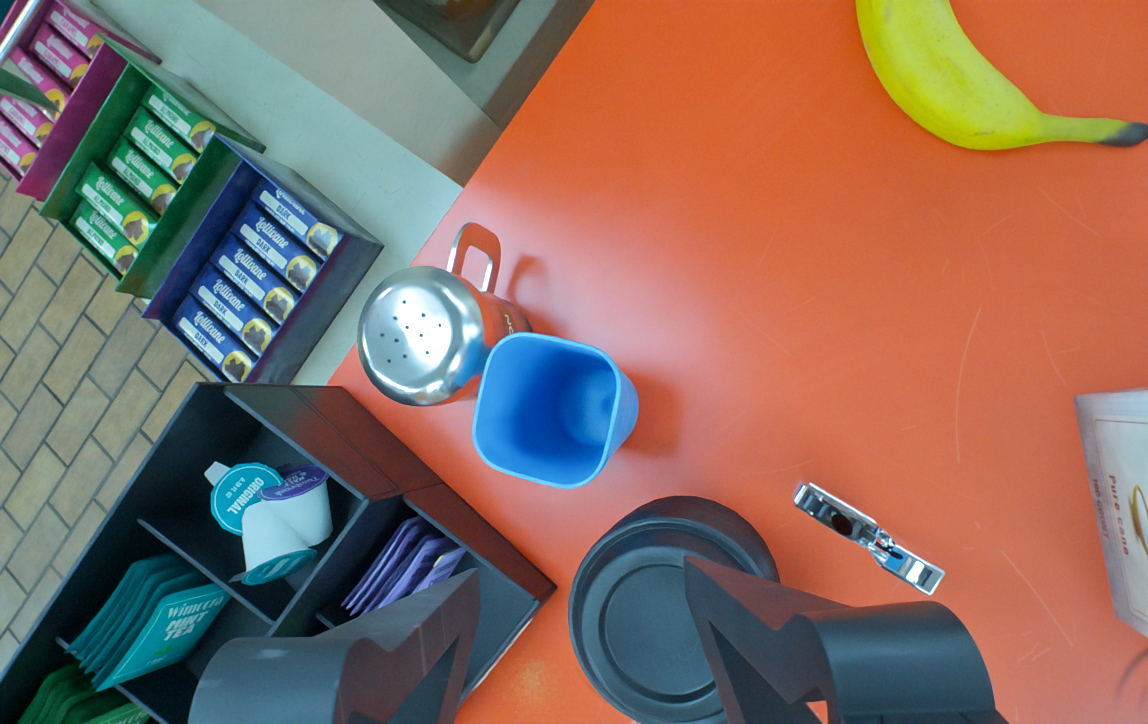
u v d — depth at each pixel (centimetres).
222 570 37.2
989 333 35.1
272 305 72.1
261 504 36.4
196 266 75.1
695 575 15.5
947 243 35.8
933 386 35.7
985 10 35.8
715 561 30.7
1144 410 27.3
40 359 170.2
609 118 41.3
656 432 39.7
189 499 39.8
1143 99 33.6
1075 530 33.7
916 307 36.1
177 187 76.8
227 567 37.6
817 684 9.5
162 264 77.5
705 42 39.8
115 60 79.0
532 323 42.1
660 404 39.7
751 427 38.2
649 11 40.8
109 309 164.6
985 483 34.9
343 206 75.3
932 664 9.0
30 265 172.4
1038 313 34.5
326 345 75.2
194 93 77.7
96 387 164.8
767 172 38.5
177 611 36.7
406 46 38.6
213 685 9.4
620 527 33.2
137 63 70.5
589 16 41.9
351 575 40.5
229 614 40.8
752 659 12.1
